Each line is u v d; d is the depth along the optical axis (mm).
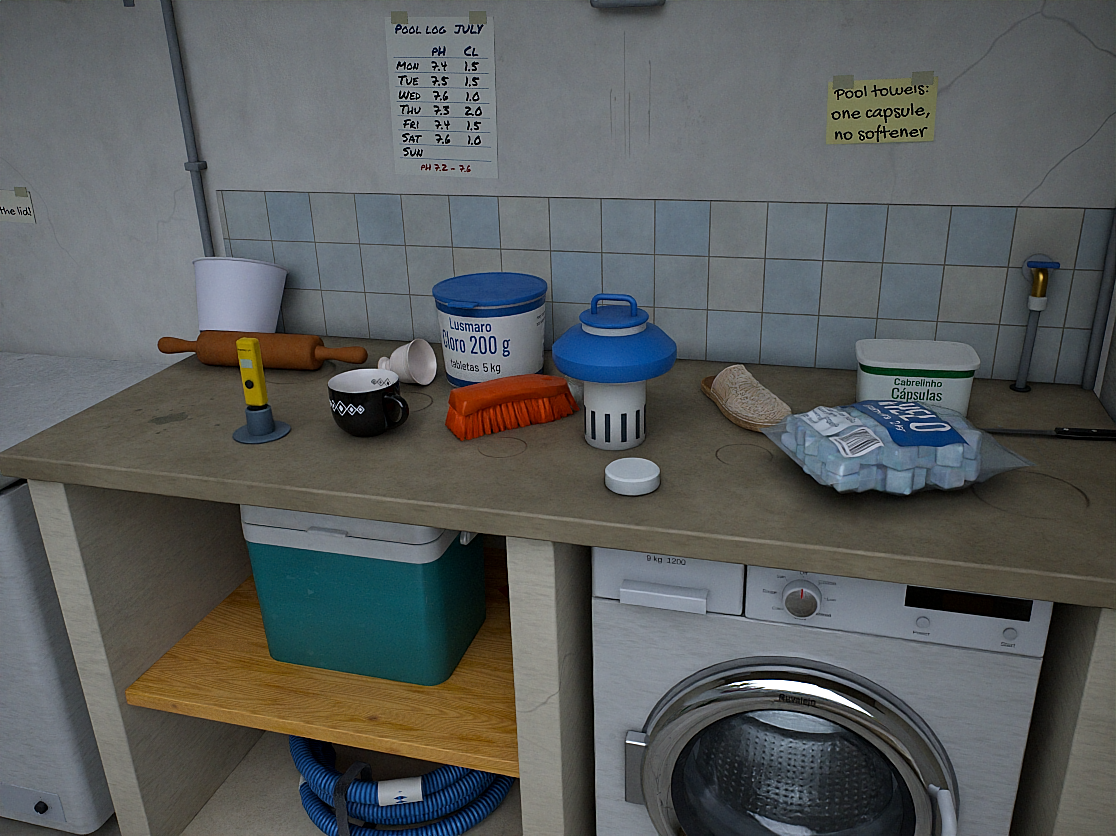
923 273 1637
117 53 1911
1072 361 1624
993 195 1570
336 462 1423
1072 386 1630
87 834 1937
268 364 1803
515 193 1792
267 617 1708
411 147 1812
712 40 1599
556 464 1396
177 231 2028
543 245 1806
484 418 1503
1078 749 1193
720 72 1614
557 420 1551
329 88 1816
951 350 1504
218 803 1937
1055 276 1581
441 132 1785
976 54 1502
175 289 2085
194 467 1420
